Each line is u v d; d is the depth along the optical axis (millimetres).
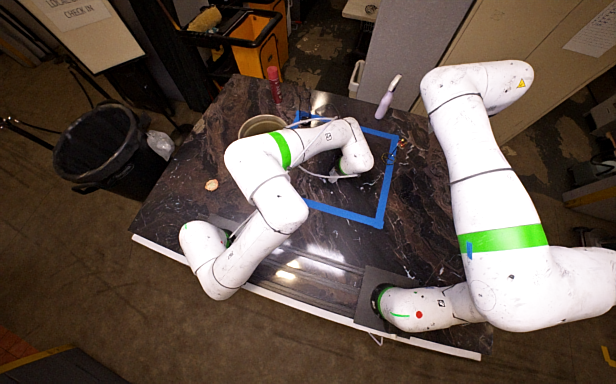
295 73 2651
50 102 2514
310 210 966
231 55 1913
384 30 1091
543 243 235
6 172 2009
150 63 1956
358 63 1831
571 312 209
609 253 251
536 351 1334
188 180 1029
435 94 380
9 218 1766
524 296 221
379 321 739
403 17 1000
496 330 1420
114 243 1701
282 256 877
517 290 228
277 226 420
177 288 1563
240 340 1419
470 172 310
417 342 736
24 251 1629
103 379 1172
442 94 366
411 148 1119
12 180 1963
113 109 1199
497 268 250
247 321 1476
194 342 1402
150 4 1315
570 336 1363
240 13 1498
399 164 1074
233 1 1701
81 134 1188
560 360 1296
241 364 1351
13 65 2953
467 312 496
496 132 1454
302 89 1310
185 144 1126
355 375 1327
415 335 720
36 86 2685
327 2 3559
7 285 1492
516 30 878
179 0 1853
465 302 500
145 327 1428
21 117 2398
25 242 1666
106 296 1508
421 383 1291
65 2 939
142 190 1339
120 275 1587
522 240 240
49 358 1126
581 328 1383
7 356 1274
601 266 234
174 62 1847
